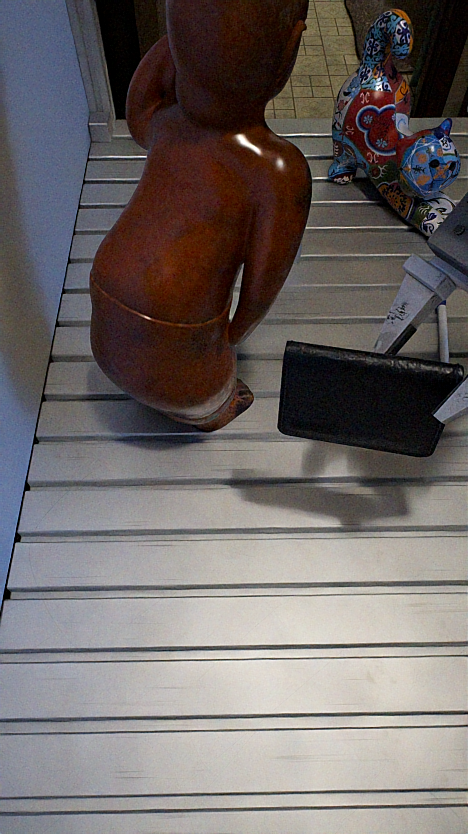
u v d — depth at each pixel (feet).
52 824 1.258
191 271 1.260
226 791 1.291
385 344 1.154
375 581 1.539
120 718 1.370
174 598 1.514
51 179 1.976
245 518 1.632
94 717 1.368
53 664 1.428
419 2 8.185
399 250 2.206
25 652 1.468
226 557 1.572
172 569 1.554
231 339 1.473
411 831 1.253
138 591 1.562
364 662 1.433
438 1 6.296
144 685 1.404
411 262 1.134
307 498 1.665
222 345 1.465
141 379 1.426
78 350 1.946
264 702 1.385
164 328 1.300
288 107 6.867
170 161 1.232
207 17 0.975
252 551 1.581
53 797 1.286
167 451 1.744
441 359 1.903
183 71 1.086
